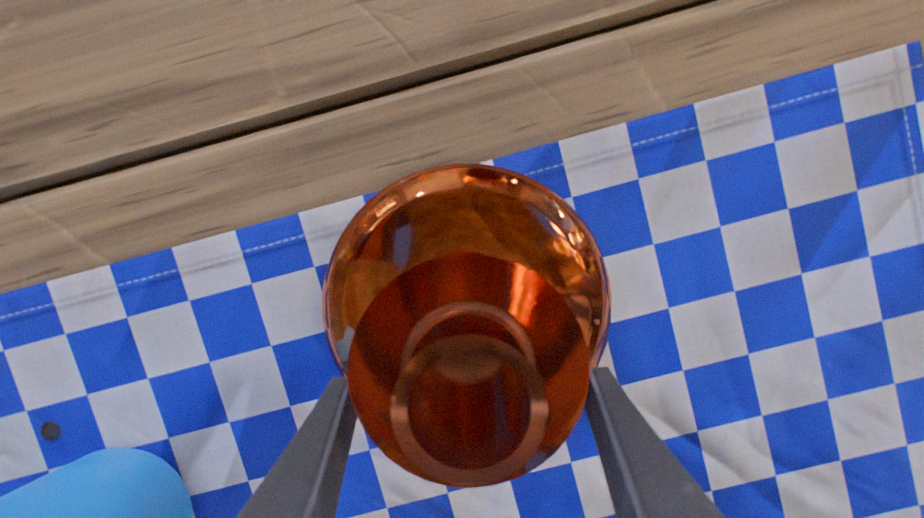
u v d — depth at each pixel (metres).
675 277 0.203
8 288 0.209
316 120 0.201
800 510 0.213
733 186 0.199
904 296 0.203
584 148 0.199
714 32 0.194
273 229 0.204
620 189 0.200
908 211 0.199
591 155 0.199
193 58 0.198
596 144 0.198
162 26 0.197
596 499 0.214
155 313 0.208
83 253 0.207
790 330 0.205
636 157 0.199
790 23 0.193
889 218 0.200
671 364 0.207
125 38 0.198
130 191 0.204
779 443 0.210
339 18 0.196
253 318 0.208
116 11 0.197
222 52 0.198
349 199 0.202
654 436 0.110
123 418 0.213
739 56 0.195
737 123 0.197
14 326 0.210
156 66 0.199
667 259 0.203
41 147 0.203
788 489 0.212
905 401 0.207
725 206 0.200
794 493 0.212
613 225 0.202
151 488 0.193
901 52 0.193
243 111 0.200
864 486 0.211
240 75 0.199
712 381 0.208
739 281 0.203
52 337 0.210
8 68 0.200
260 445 0.214
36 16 0.197
